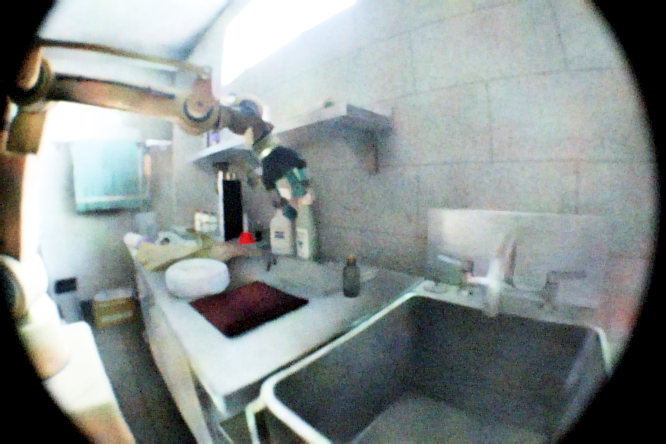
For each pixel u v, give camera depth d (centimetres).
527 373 41.2
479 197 59.7
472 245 59.6
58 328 33.2
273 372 34.7
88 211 192.8
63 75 30.2
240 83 139.7
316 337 44.0
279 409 27.0
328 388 40.2
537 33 44.3
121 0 117.6
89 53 166.2
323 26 92.0
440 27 61.5
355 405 46.3
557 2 38.6
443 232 64.9
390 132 76.4
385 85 76.0
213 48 169.3
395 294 61.3
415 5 65.4
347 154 88.7
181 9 146.0
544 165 48.2
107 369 124.0
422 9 64.1
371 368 49.6
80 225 187.1
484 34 53.6
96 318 167.6
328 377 40.1
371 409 51.0
